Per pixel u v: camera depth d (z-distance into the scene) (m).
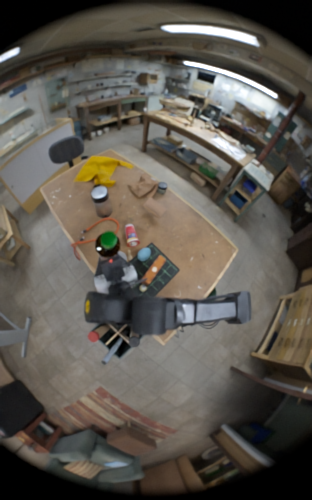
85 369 1.008
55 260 1.404
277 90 0.856
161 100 1.431
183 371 1.118
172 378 1.077
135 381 1.030
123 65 1.334
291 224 2.220
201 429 0.715
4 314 1.012
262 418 0.642
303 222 1.833
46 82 0.800
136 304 0.199
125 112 2.499
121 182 0.946
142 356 1.156
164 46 0.623
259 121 1.844
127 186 0.936
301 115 0.895
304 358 0.498
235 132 2.558
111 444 0.390
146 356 1.160
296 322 0.917
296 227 2.038
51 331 1.103
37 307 1.168
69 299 1.275
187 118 1.699
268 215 2.161
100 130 2.458
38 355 0.946
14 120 0.998
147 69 1.688
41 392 0.721
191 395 0.988
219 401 0.936
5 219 1.084
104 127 2.740
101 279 0.324
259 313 1.436
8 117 0.809
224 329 1.335
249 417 0.722
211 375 1.104
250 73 0.916
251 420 0.676
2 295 1.096
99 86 1.626
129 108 2.687
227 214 1.965
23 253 1.361
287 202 2.280
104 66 1.169
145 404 0.910
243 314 0.269
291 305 1.198
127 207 0.866
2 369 0.590
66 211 0.807
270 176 1.353
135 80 1.910
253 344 1.267
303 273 1.581
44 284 1.282
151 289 0.695
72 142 1.058
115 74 1.437
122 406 0.864
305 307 0.922
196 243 0.827
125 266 0.378
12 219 1.367
